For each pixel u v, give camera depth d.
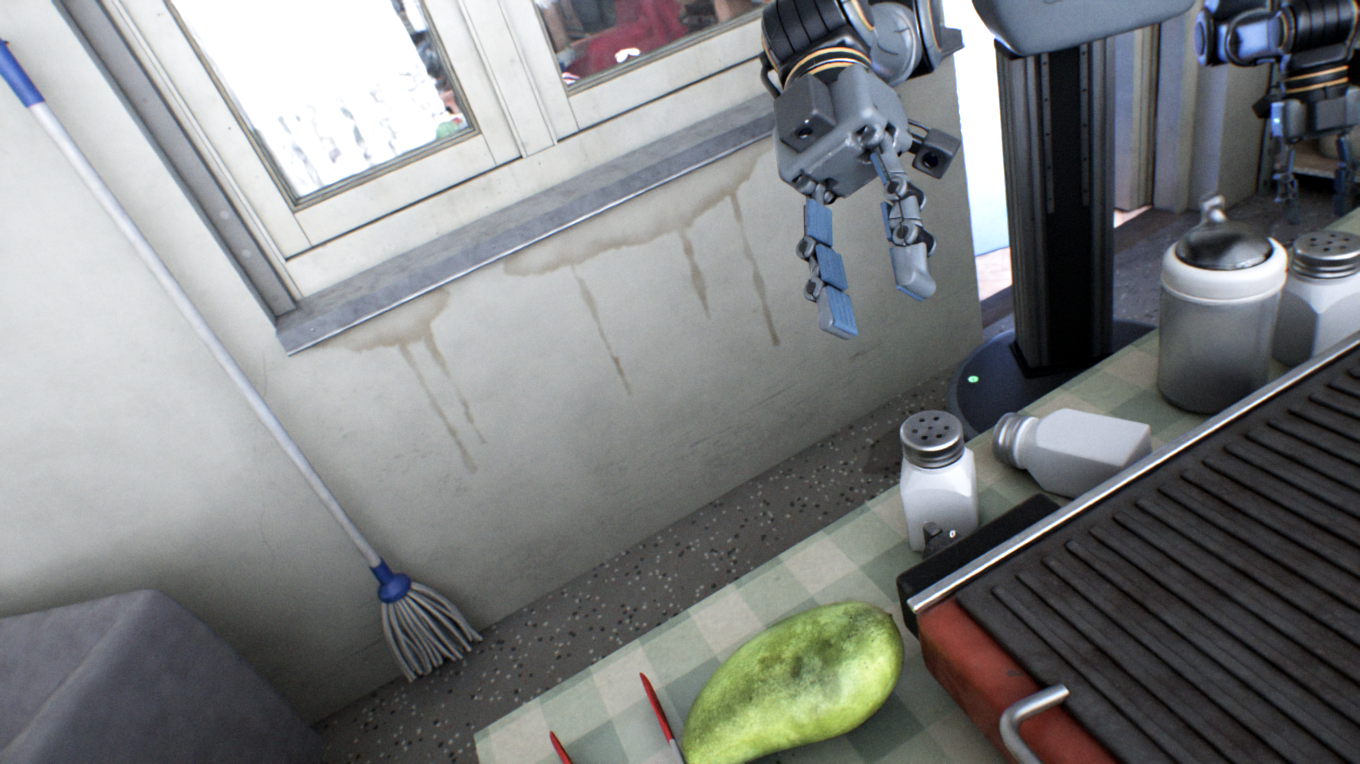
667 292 1.627
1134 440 0.488
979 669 0.371
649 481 1.813
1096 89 1.227
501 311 1.494
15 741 0.859
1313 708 0.305
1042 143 1.285
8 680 1.018
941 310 1.977
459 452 1.579
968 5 2.067
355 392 1.440
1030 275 1.426
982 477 0.569
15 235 1.132
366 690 1.725
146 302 1.238
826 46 0.499
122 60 1.136
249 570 1.496
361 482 1.518
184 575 1.446
